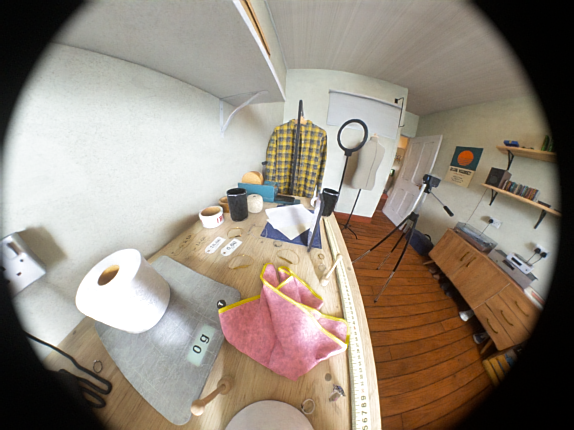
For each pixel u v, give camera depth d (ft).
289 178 3.501
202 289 0.577
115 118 0.329
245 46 0.437
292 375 0.246
